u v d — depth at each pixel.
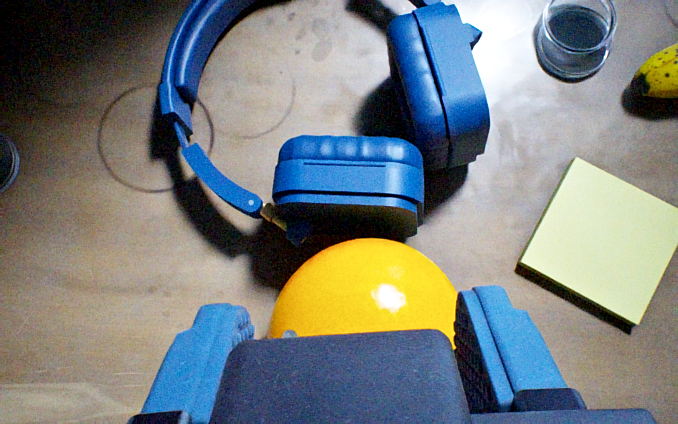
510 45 0.451
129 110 0.441
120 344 0.414
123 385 0.410
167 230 0.427
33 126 0.439
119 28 0.452
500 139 0.439
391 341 0.092
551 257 0.415
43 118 0.440
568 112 0.443
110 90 0.444
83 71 0.446
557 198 0.422
